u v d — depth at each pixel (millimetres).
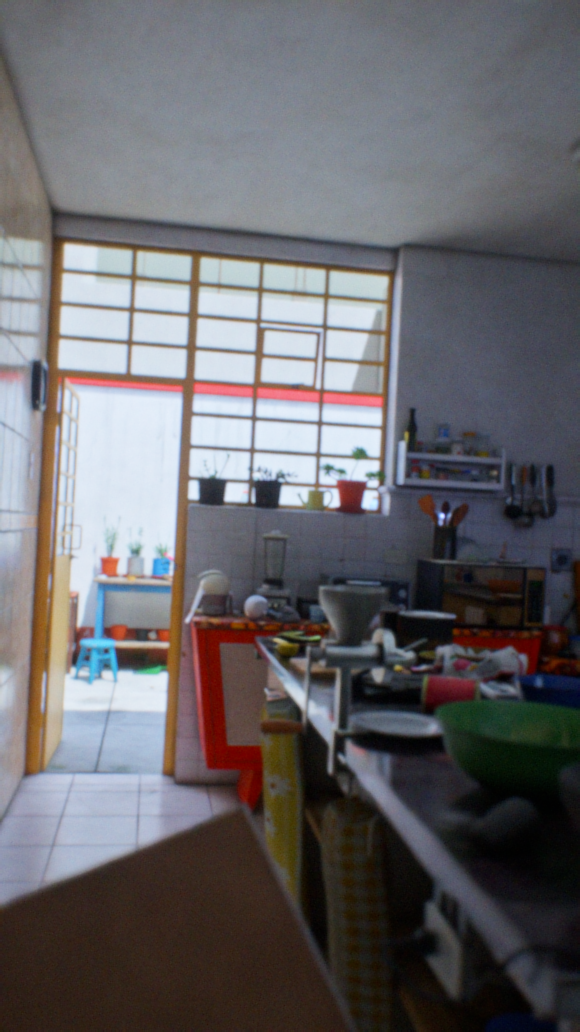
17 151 2947
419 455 4033
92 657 6213
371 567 4096
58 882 761
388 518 4110
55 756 4297
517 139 2996
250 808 3588
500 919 857
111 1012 720
